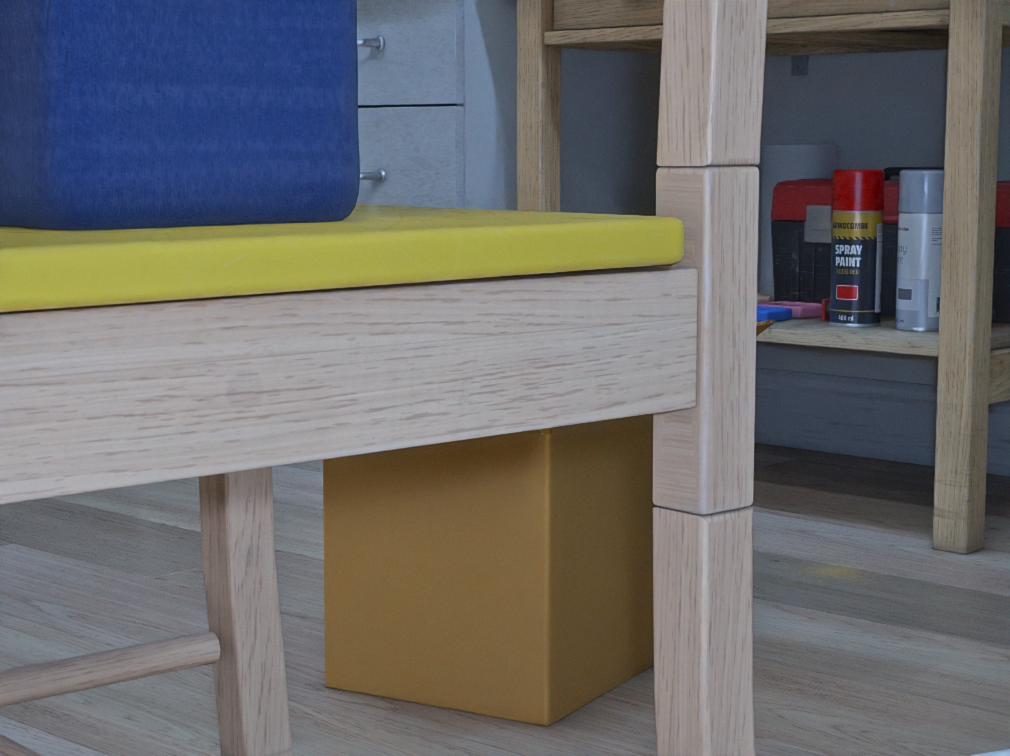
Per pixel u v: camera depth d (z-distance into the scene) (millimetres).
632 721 1528
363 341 616
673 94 729
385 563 1576
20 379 534
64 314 541
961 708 1565
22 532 2271
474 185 2582
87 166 595
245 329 584
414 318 630
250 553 1014
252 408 589
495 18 2585
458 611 1544
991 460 2673
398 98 2617
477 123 2576
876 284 2316
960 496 2144
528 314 665
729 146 723
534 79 2528
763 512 2396
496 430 660
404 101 2610
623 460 1606
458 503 1532
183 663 1001
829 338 2249
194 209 627
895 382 2779
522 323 664
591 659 1575
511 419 664
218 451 582
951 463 2148
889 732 1501
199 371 574
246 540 1011
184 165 622
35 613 1880
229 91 633
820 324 2354
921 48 2629
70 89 591
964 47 2088
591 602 1568
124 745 1468
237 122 636
